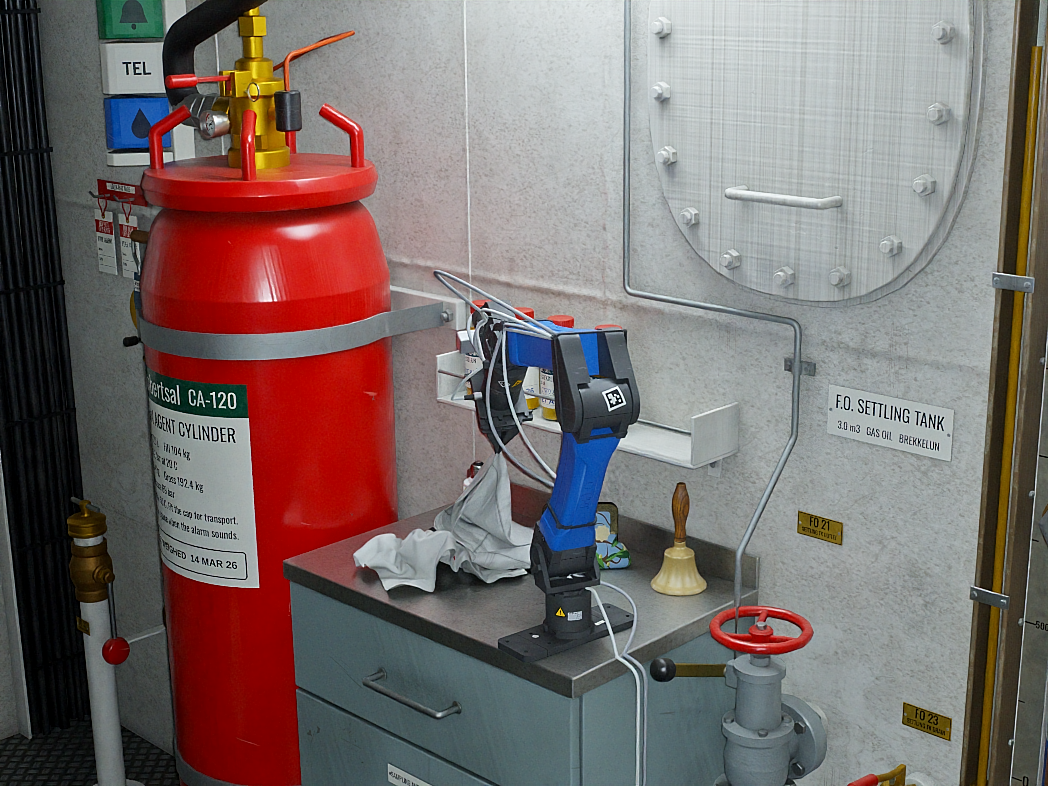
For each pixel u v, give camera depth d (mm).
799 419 2168
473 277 2571
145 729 3679
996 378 1875
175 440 2491
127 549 3563
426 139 2583
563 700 2027
